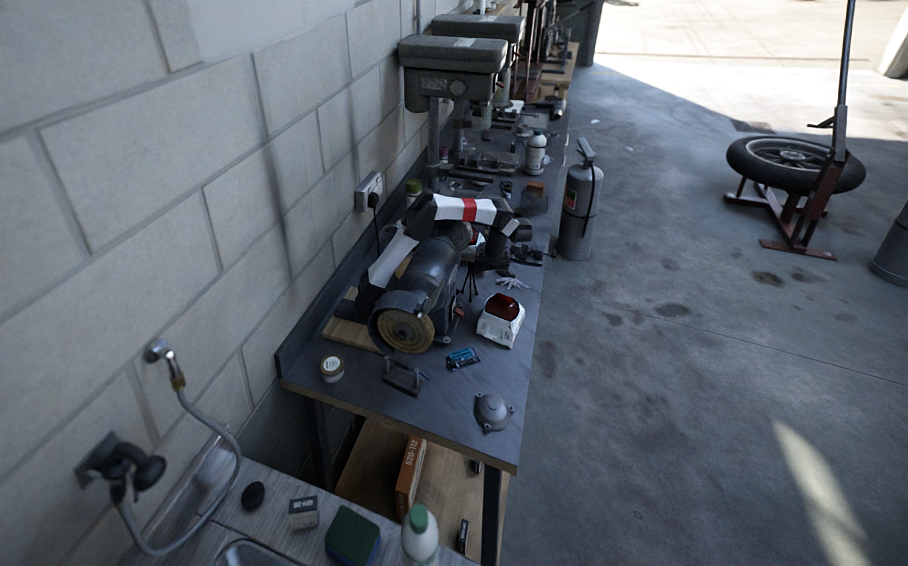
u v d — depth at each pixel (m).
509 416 1.209
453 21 2.053
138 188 0.818
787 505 1.916
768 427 2.152
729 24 8.276
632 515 1.858
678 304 2.731
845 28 3.000
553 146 2.532
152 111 0.823
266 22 1.065
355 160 1.617
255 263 1.159
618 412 2.183
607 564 1.741
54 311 0.728
